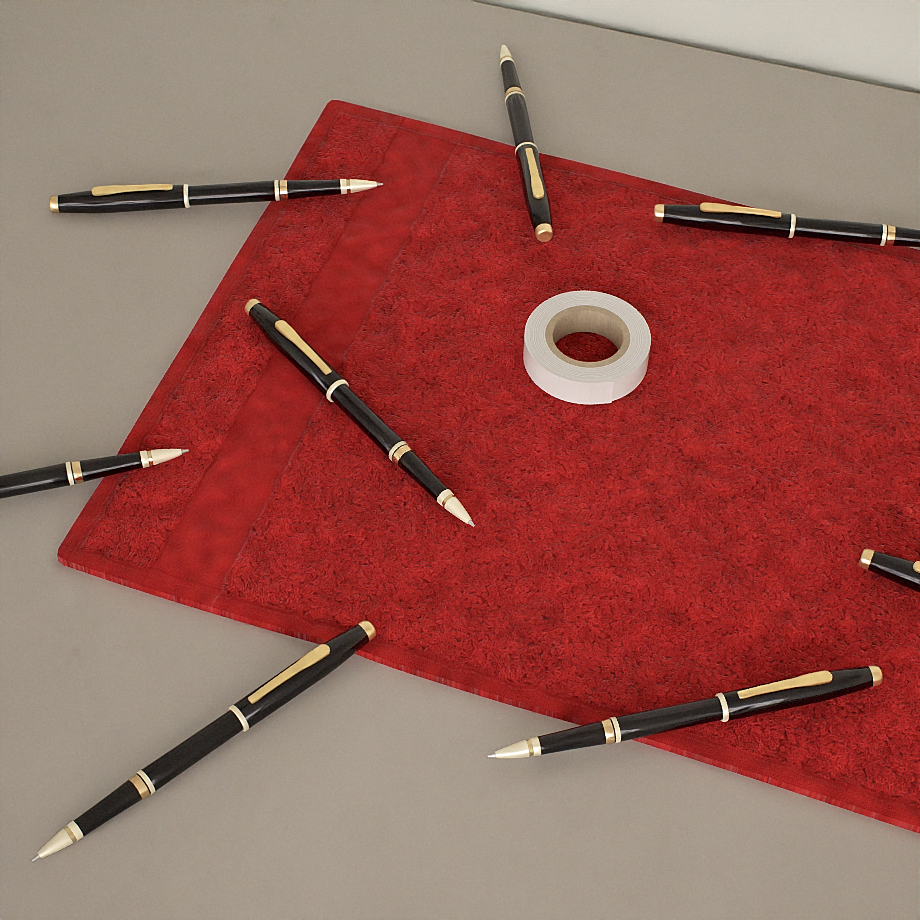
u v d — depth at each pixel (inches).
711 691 29.15
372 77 37.86
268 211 35.27
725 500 31.39
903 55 37.77
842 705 29.05
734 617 29.99
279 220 35.13
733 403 32.67
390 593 30.13
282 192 35.18
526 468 31.71
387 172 35.97
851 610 30.11
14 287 34.20
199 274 34.49
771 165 36.55
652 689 29.15
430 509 31.15
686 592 30.26
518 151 35.88
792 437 32.24
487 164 36.16
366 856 27.53
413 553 30.61
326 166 36.03
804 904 27.21
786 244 35.03
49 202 35.15
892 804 28.03
